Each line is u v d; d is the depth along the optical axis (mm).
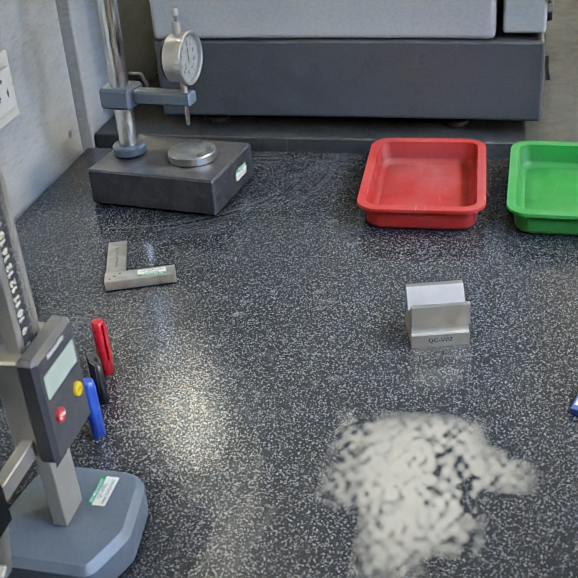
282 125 1273
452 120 1228
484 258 932
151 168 1066
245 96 1235
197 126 1292
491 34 1125
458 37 1136
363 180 1035
